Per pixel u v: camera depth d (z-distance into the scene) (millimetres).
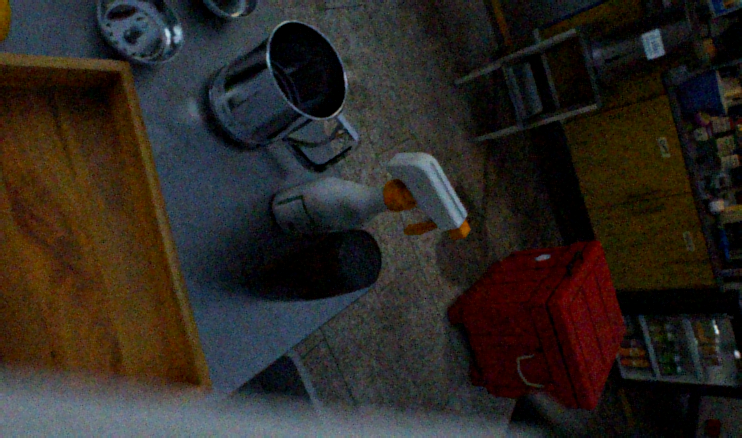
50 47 419
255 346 521
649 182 2567
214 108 513
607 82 2270
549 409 83
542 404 84
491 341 1952
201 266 490
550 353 1798
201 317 481
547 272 2011
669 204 2545
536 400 85
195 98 516
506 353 1936
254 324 524
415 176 433
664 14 2055
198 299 482
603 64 2135
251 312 524
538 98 2438
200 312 481
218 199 517
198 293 483
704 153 2686
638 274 2769
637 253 2732
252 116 487
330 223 515
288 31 491
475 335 1998
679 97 2435
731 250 2731
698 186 2433
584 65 2577
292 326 561
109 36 427
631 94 2489
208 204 507
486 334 1965
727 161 2644
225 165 530
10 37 398
